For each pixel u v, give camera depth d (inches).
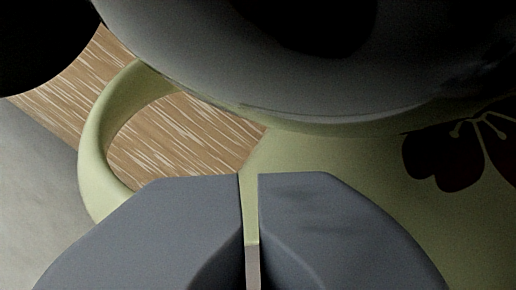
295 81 11.27
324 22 10.70
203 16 11.10
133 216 9.71
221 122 20.24
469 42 10.82
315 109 11.59
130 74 17.10
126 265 9.00
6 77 17.13
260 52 11.11
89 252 9.22
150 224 9.56
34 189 22.32
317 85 11.24
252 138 20.14
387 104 11.40
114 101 16.85
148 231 9.46
